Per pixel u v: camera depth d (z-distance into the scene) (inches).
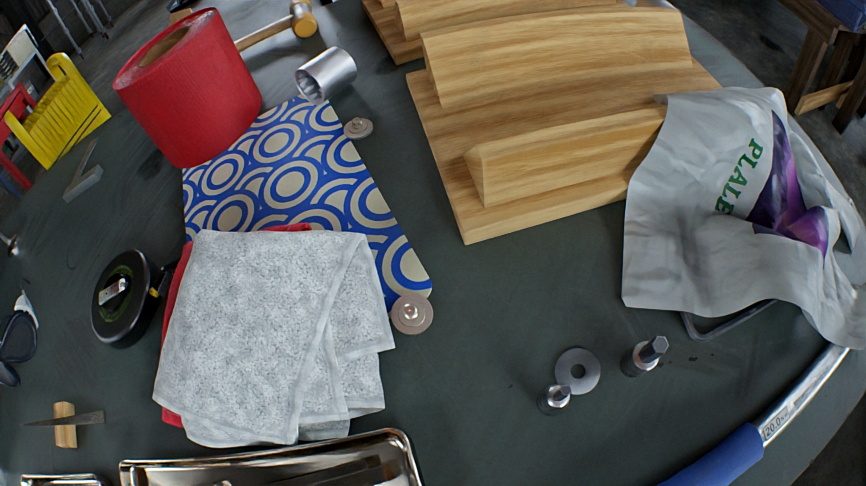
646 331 9.61
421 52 16.41
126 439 9.74
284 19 19.63
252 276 9.12
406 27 15.65
